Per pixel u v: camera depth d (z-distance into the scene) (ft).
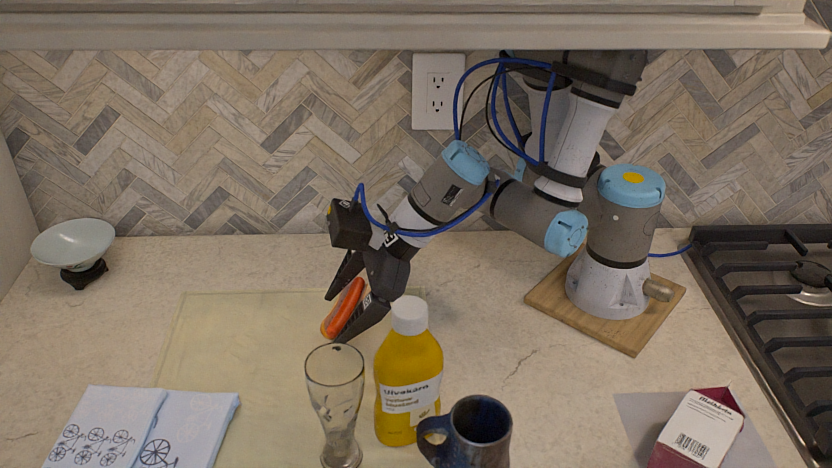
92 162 3.585
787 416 2.880
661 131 3.659
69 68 3.284
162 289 3.509
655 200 3.015
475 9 2.250
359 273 3.646
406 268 2.976
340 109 3.484
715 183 3.872
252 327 3.290
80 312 3.357
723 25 2.304
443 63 3.354
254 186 3.721
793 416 2.881
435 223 2.876
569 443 2.779
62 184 3.651
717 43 2.284
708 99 3.563
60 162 3.574
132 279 3.570
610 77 2.560
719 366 3.143
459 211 3.890
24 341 3.189
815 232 3.778
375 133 3.574
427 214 2.846
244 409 2.886
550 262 3.755
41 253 3.419
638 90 3.513
